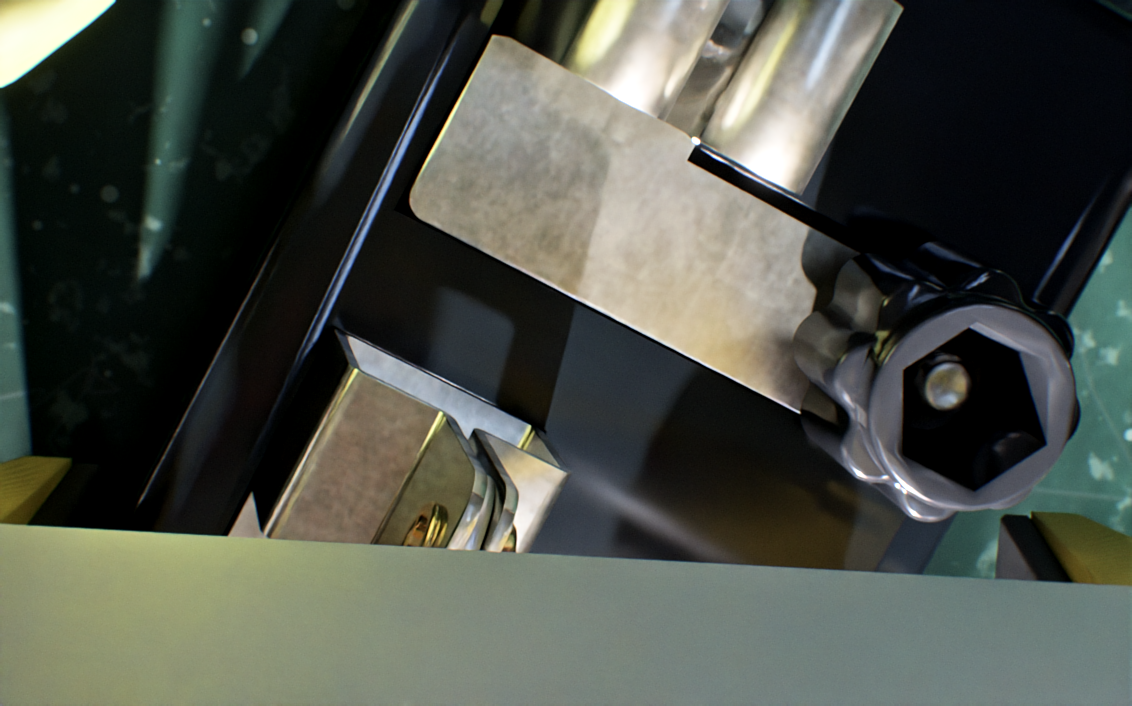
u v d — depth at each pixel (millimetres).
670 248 153
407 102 148
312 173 148
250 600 61
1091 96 156
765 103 126
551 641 59
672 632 60
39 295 159
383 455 141
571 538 156
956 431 151
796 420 157
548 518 155
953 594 65
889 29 127
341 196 148
